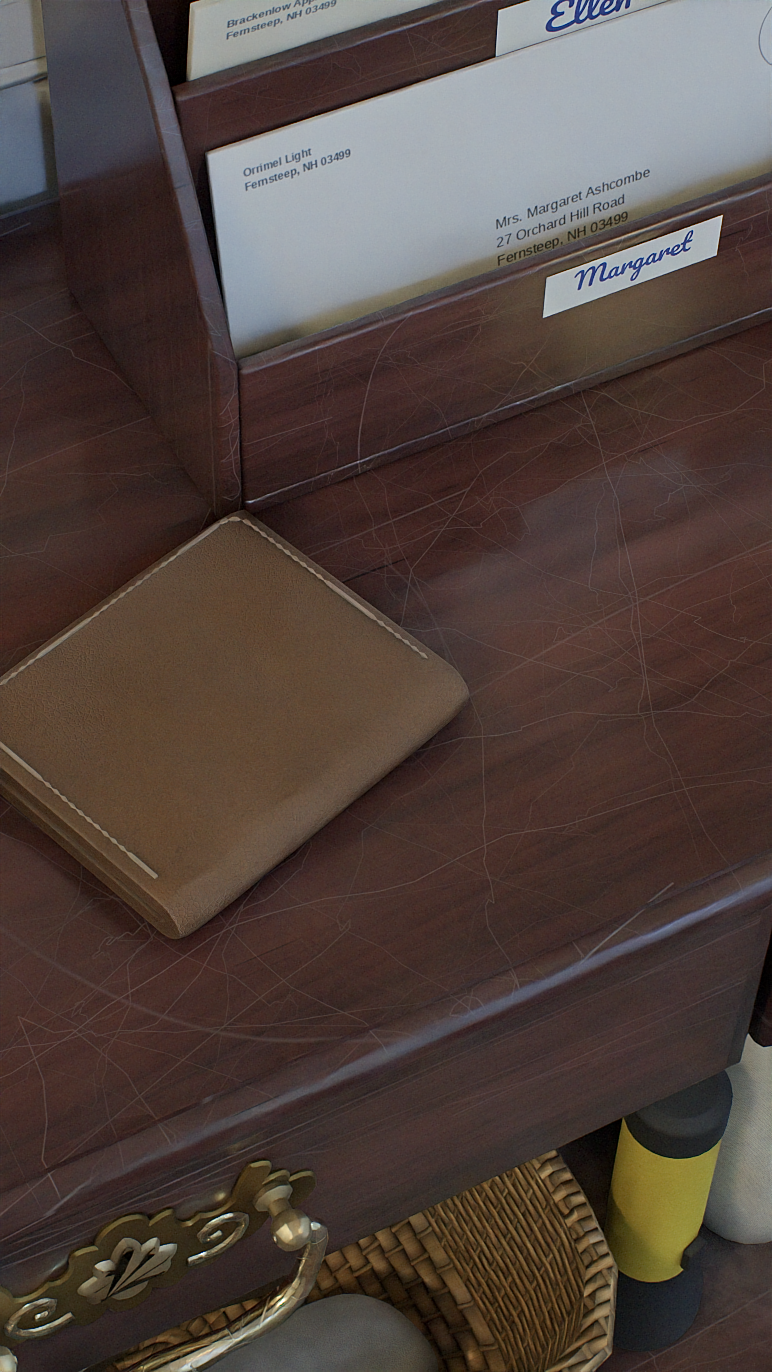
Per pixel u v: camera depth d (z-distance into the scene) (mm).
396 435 817
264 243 771
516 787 754
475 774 757
